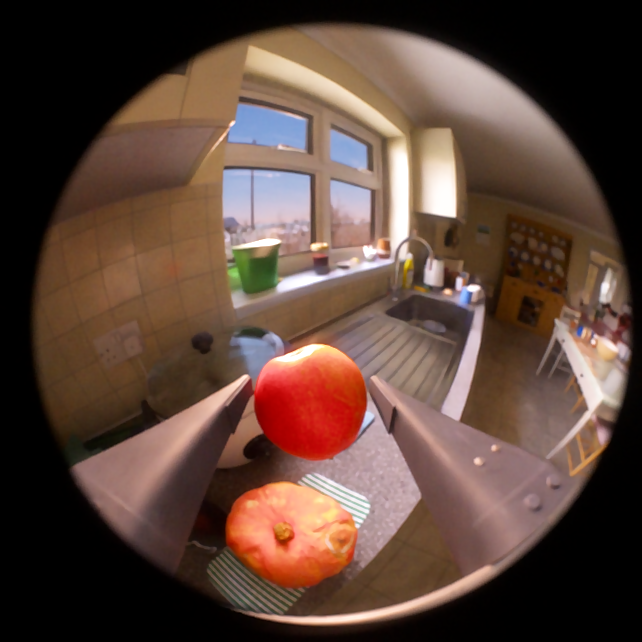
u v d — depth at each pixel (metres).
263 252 0.615
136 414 0.340
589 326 1.091
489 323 2.847
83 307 0.194
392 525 0.201
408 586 0.289
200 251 0.415
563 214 1.386
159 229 0.310
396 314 1.070
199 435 0.052
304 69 0.308
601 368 0.465
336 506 0.195
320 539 0.138
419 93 0.587
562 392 1.157
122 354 0.297
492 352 2.095
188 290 0.423
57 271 0.115
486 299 3.402
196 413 0.063
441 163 0.933
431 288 1.302
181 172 0.228
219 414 0.070
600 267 1.611
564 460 0.534
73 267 0.151
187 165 0.209
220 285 0.490
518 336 2.408
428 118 0.884
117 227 0.219
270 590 0.085
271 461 0.326
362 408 0.109
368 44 0.244
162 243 0.329
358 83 0.478
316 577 0.093
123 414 0.305
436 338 0.745
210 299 0.479
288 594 0.083
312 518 0.165
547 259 2.076
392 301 1.081
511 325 2.768
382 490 0.269
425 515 0.687
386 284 1.200
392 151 1.036
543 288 2.142
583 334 0.822
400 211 1.225
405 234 1.274
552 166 0.606
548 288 2.233
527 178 1.136
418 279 1.532
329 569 0.104
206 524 0.126
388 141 1.009
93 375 0.229
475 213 2.913
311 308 0.787
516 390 1.437
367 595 0.279
